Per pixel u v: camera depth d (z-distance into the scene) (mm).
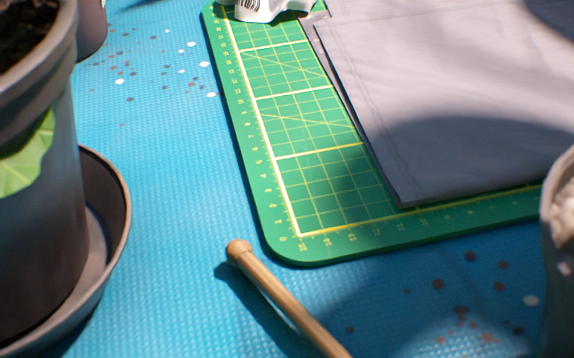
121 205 270
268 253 272
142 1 452
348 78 350
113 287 263
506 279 254
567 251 162
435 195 276
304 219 280
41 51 186
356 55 367
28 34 199
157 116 349
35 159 196
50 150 211
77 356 239
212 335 243
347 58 365
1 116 180
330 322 244
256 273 250
